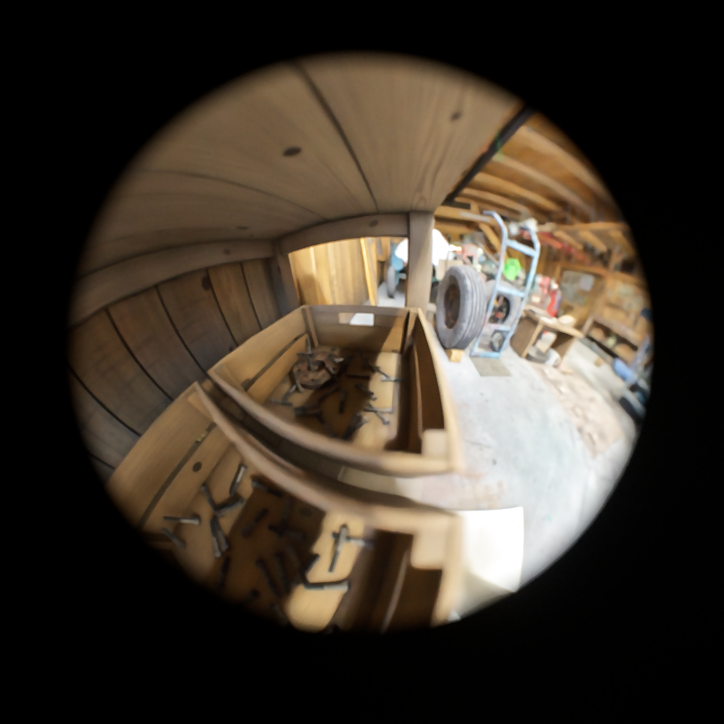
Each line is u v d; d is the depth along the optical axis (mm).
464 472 296
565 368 465
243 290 372
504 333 752
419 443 98
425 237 267
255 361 280
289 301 526
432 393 158
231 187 64
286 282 484
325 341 530
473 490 222
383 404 305
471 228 3240
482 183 1163
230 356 211
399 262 3138
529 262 2632
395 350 463
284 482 59
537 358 638
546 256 1684
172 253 91
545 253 1670
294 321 419
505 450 294
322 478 116
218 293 280
